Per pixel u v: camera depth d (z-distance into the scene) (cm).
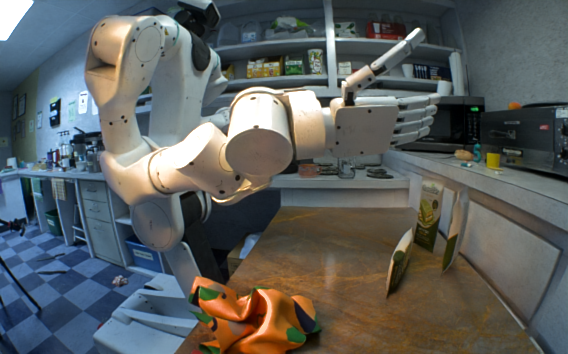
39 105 235.3
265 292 28.0
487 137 64.2
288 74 145.2
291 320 27.9
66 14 143.2
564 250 16.9
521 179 36.0
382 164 162.5
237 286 42.1
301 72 143.5
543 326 14.9
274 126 24.9
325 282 43.2
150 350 49.3
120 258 149.1
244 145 25.4
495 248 37.0
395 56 22.2
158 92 51.4
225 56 161.4
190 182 31.5
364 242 60.0
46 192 190.6
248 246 135.8
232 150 25.8
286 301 27.8
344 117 26.4
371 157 169.1
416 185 94.1
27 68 213.2
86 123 213.3
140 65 34.5
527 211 27.2
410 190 101.6
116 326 55.0
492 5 73.5
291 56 156.5
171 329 58.7
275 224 76.1
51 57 218.4
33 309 68.9
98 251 154.5
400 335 26.2
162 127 52.8
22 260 111.2
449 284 35.6
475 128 90.7
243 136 24.5
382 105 25.5
